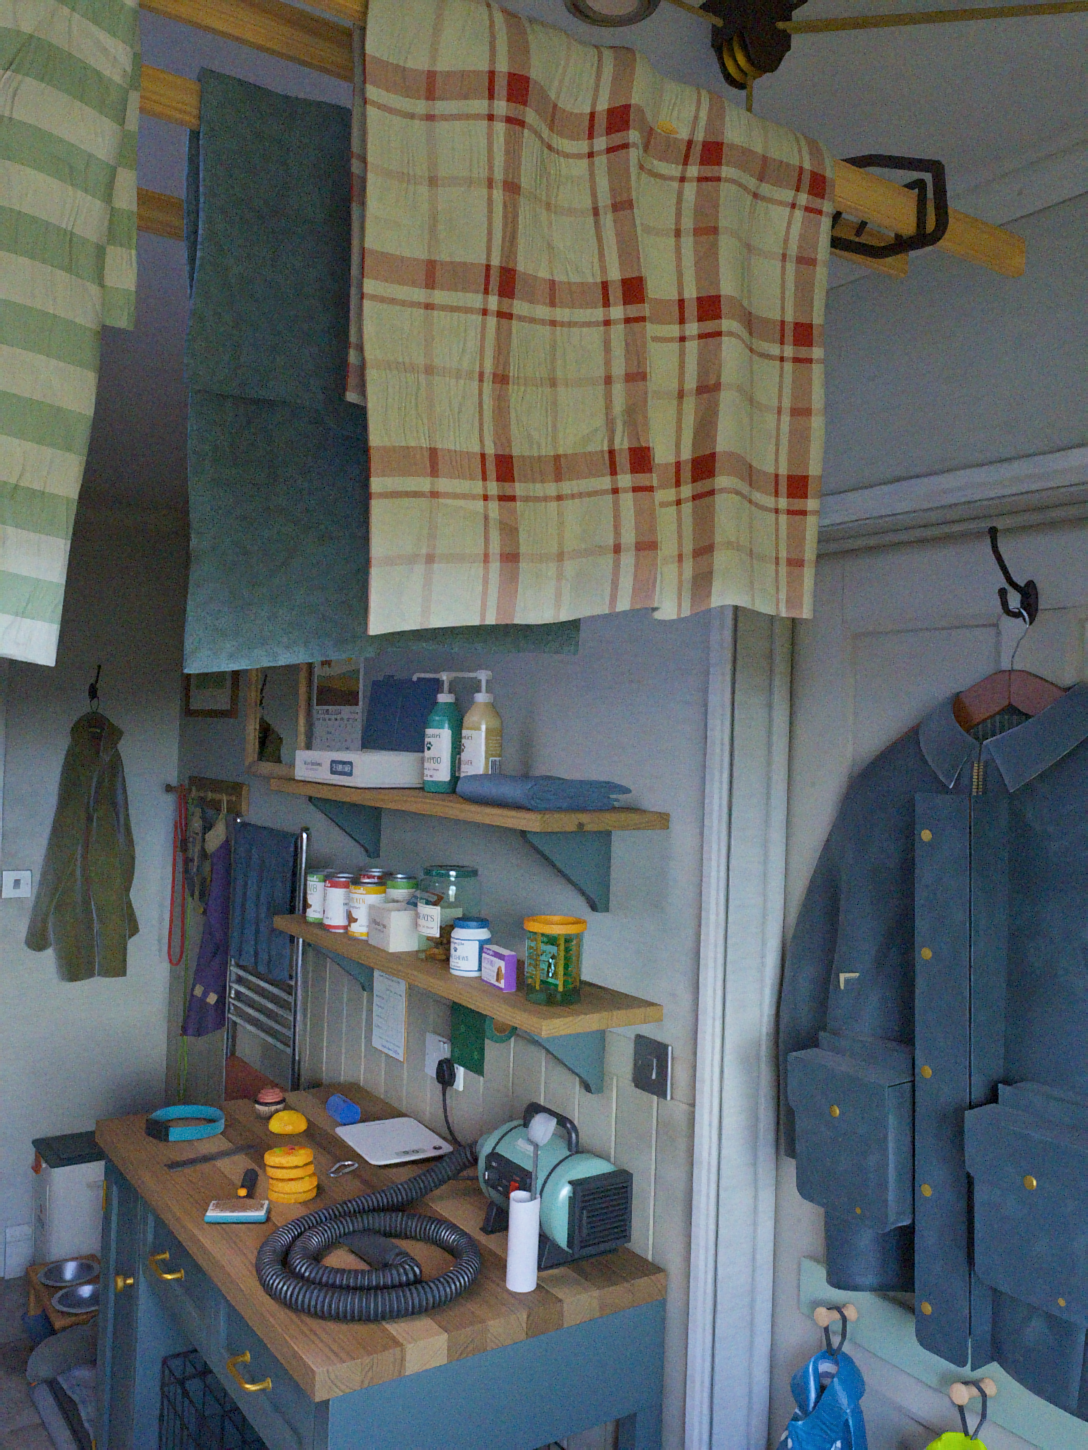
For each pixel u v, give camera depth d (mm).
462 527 712
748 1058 1796
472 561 715
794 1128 1695
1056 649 1465
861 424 1603
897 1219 1442
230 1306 1848
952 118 1312
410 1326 1656
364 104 674
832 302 1654
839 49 1189
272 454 957
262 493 951
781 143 854
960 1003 1383
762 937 1811
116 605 3881
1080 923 1330
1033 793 1393
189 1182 2146
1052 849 1368
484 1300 1739
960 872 1384
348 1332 1634
